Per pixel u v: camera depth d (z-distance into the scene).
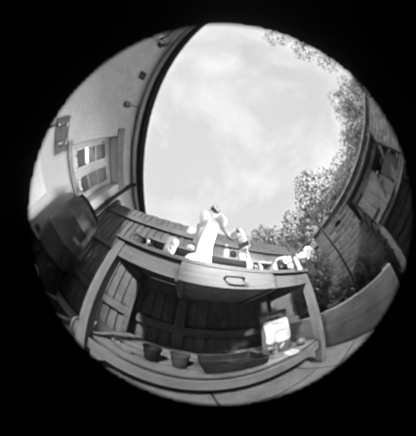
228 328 0.628
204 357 0.240
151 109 1.009
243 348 0.447
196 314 0.688
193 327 0.569
